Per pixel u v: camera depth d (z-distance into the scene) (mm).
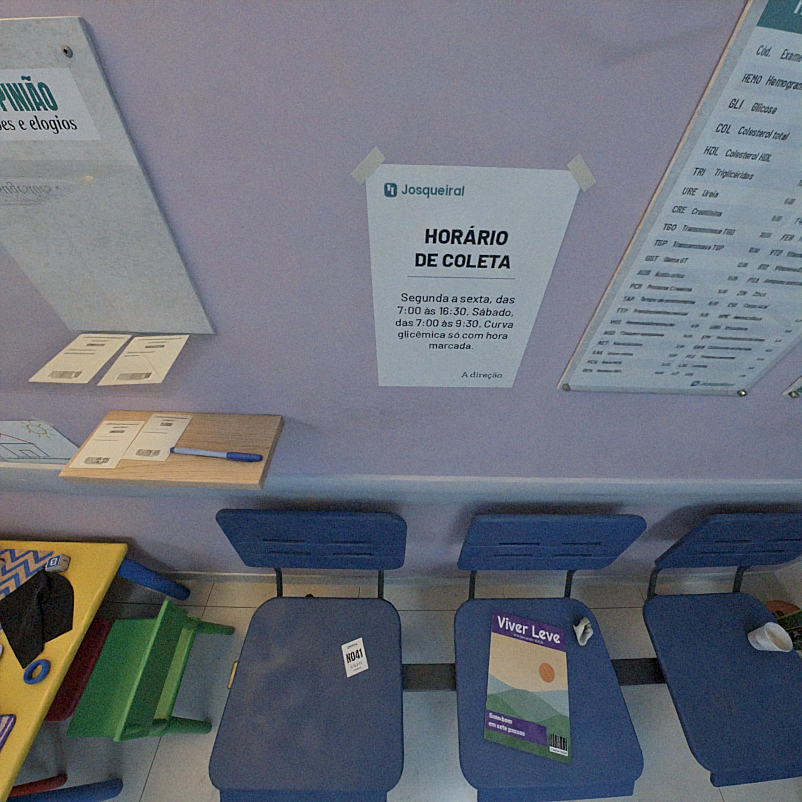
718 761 719
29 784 806
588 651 870
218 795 909
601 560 860
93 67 243
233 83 257
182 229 340
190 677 1097
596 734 752
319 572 1244
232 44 241
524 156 296
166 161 295
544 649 867
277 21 232
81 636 787
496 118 276
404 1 226
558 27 235
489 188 314
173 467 479
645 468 699
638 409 556
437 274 378
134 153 286
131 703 684
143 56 243
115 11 224
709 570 1305
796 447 649
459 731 752
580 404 546
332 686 797
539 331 438
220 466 485
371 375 495
